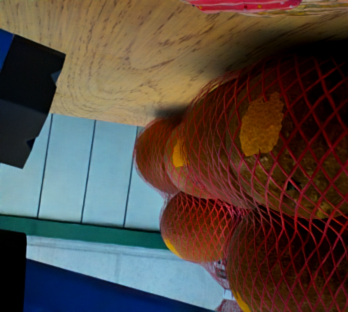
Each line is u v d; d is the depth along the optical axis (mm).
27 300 79
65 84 510
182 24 277
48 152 1476
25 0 270
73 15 285
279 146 262
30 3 274
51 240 1484
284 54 309
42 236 1459
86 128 1496
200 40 302
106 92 526
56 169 1479
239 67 354
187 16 263
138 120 729
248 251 311
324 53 297
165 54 344
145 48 336
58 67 114
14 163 119
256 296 307
